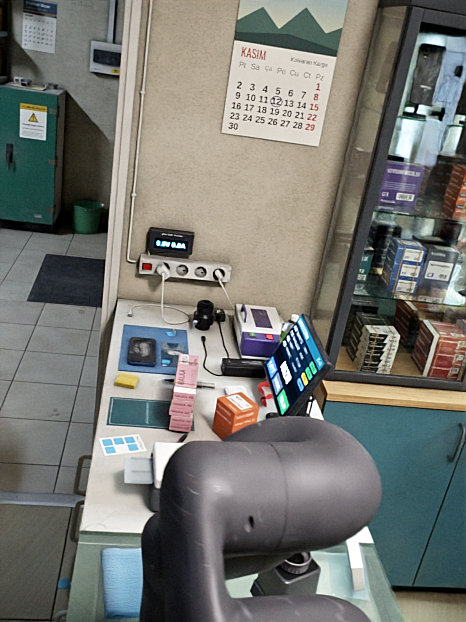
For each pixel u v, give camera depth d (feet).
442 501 7.040
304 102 6.166
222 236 6.670
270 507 1.486
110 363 5.529
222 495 1.449
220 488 1.454
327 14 5.857
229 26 5.832
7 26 16.719
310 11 5.832
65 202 18.852
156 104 6.053
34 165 16.900
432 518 7.105
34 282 14.652
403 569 7.396
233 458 1.519
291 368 4.740
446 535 7.237
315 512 1.524
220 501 1.444
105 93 17.697
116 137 6.124
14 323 12.688
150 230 6.463
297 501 1.510
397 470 6.763
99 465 4.260
